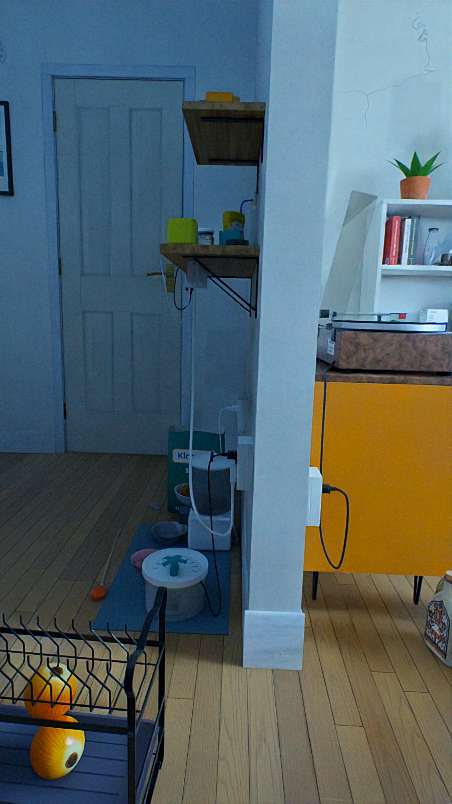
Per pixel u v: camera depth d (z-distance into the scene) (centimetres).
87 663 70.0
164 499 208.6
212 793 81.6
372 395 114.6
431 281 247.8
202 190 244.4
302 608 133.5
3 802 72.9
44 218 248.9
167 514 193.1
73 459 261.1
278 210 93.6
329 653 116.1
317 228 94.0
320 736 93.2
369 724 96.3
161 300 256.3
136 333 260.5
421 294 249.1
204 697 101.7
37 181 245.8
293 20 87.8
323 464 118.0
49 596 135.9
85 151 244.8
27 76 237.4
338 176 241.5
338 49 231.6
